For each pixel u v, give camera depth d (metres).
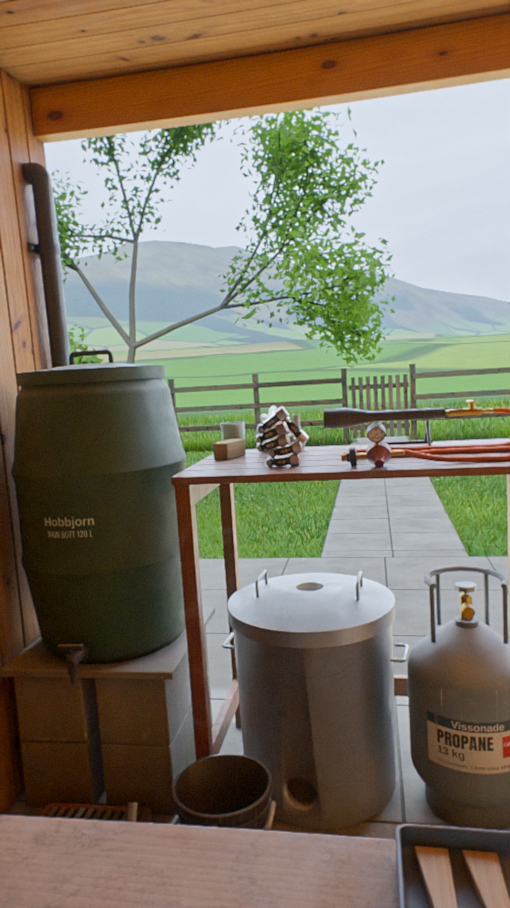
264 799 1.505
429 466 1.546
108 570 1.720
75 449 1.685
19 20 1.725
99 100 2.116
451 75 1.928
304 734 1.675
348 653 1.651
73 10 1.691
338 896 0.412
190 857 0.452
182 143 7.436
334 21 1.849
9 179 2.008
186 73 2.057
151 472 1.754
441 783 1.662
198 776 1.660
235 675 2.186
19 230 2.055
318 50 1.981
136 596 1.766
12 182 2.024
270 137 7.326
